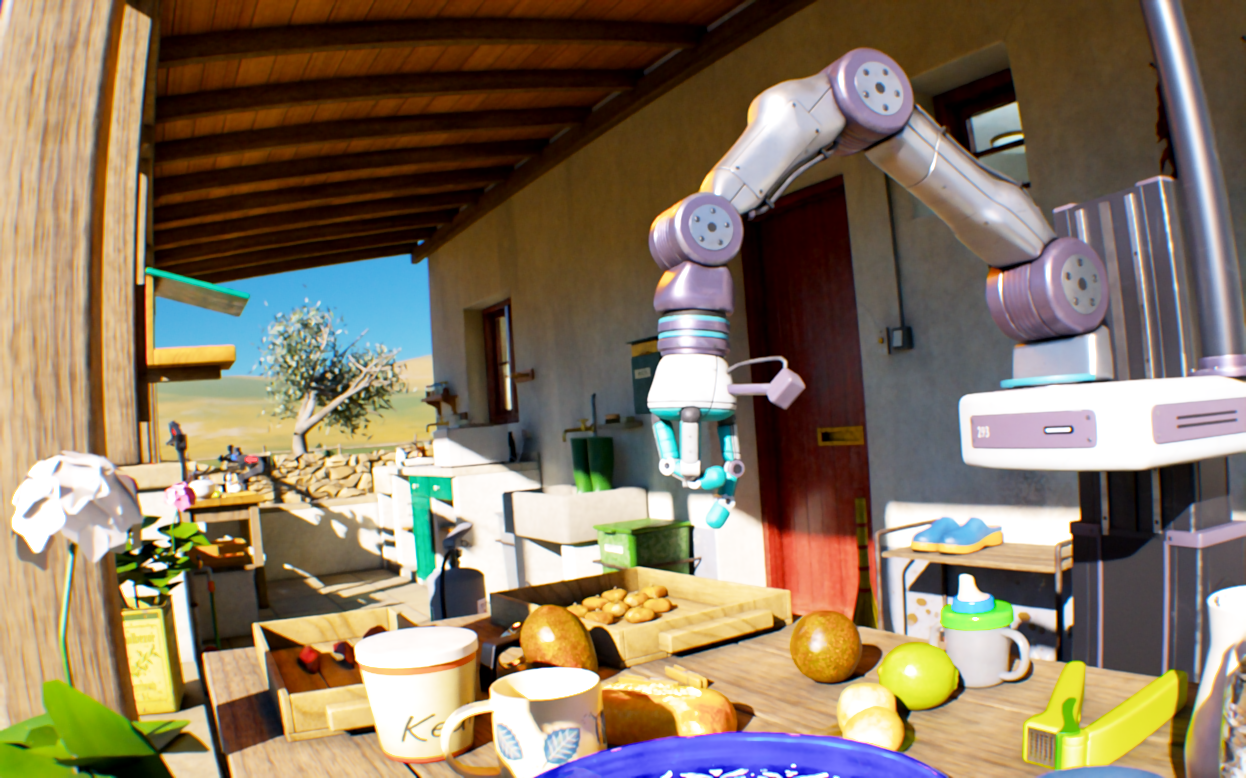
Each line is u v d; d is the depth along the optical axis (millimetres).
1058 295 811
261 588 5567
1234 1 1808
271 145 3893
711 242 695
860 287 3190
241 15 2648
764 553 4225
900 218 2989
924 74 2830
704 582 1267
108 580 628
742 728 749
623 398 4755
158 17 2007
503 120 4548
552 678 693
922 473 2987
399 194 5892
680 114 4117
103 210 702
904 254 2989
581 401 5183
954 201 806
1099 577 952
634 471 4700
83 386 620
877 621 2924
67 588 294
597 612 1182
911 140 779
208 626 4592
